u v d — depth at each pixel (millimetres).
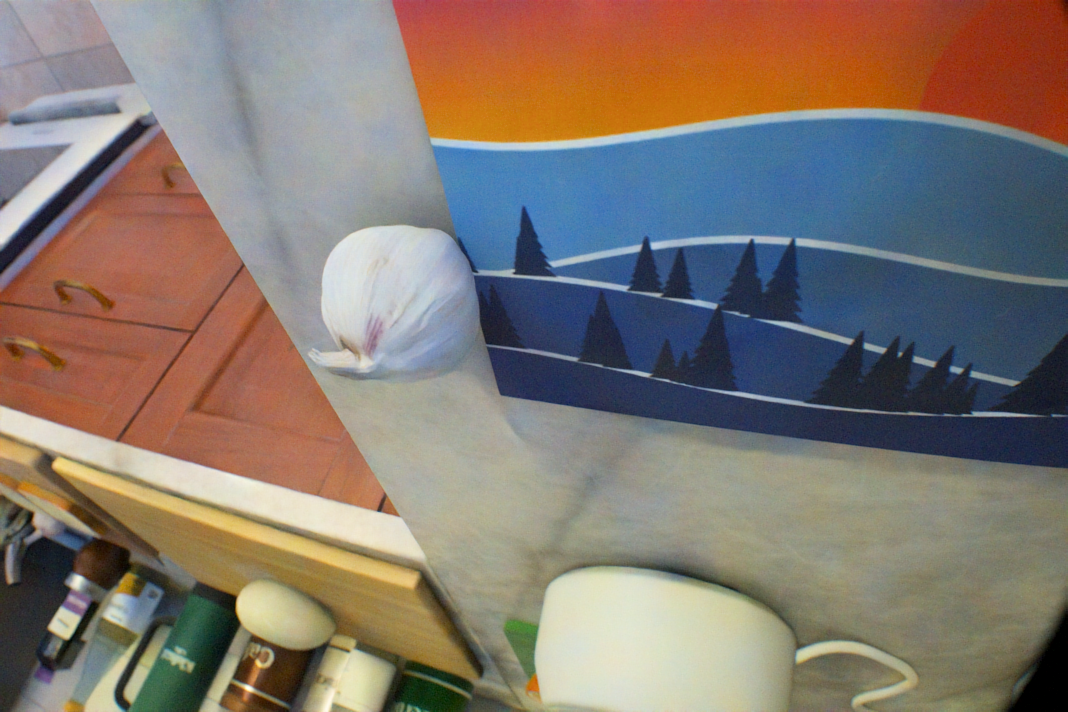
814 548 247
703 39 115
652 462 239
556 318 190
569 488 279
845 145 119
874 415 173
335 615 653
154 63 171
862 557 240
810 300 151
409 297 159
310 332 253
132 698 1005
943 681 318
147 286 853
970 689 318
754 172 132
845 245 136
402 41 141
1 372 807
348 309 163
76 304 859
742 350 173
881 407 170
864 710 388
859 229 132
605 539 308
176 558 752
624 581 305
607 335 188
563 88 133
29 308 897
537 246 170
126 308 820
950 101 105
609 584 309
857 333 153
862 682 355
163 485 549
